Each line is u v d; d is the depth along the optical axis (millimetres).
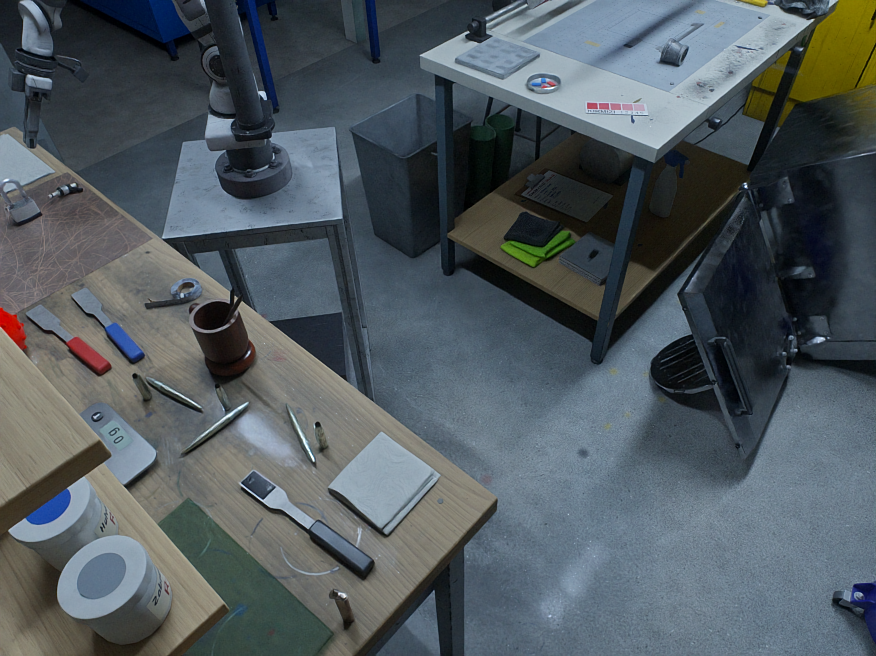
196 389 1073
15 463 333
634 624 1667
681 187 2570
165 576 536
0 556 550
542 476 1961
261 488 934
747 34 1984
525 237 2313
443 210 2342
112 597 458
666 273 2557
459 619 1244
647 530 1838
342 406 1043
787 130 2078
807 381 2184
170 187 3021
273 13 4253
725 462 1981
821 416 2087
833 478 1937
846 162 1762
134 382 1026
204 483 954
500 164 2758
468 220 2455
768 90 3183
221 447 995
